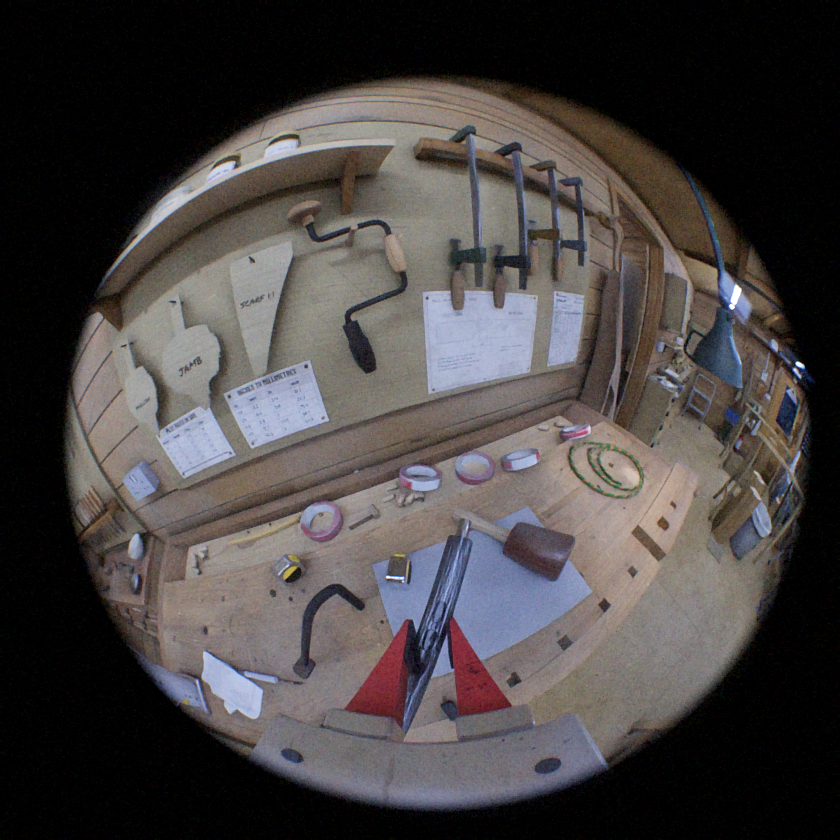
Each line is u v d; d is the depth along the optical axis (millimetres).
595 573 342
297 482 565
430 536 456
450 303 465
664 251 646
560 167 265
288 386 408
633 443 636
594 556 371
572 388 907
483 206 333
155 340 174
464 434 754
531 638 271
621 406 1658
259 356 319
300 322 353
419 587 365
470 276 442
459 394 653
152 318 143
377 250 333
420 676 77
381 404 540
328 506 533
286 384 404
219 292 227
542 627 280
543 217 385
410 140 161
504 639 275
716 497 1079
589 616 276
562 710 420
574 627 268
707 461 1510
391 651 77
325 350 409
